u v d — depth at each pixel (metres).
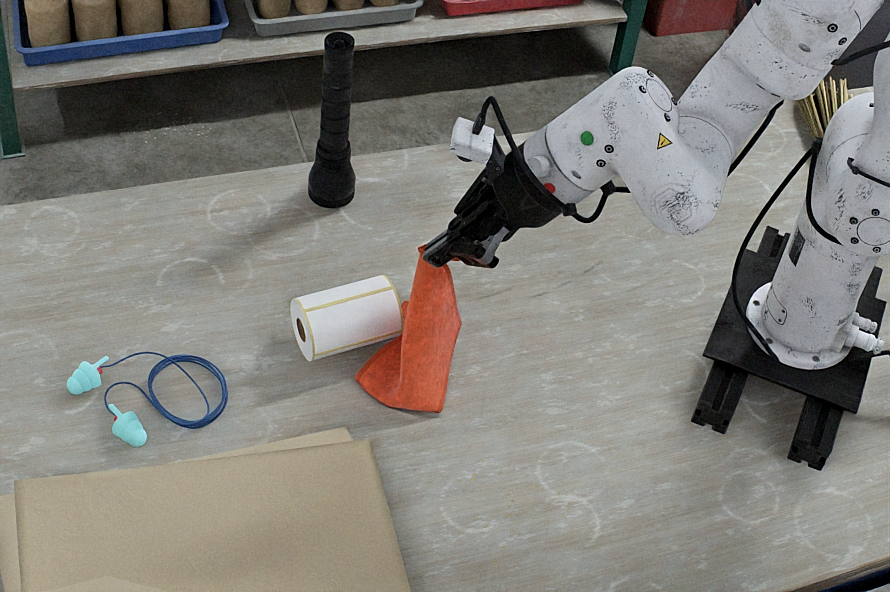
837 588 1.372
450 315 1.358
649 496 1.296
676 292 1.512
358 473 1.250
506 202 1.198
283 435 1.283
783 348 1.394
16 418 1.239
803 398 1.420
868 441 1.387
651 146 1.126
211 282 1.415
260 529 1.185
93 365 1.277
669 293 1.509
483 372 1.383
